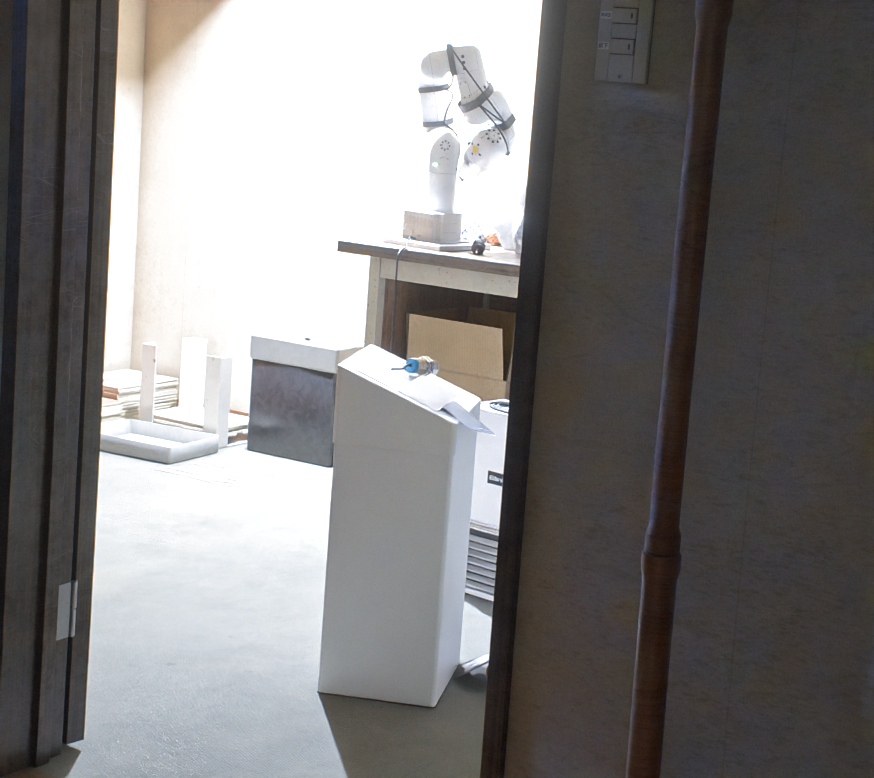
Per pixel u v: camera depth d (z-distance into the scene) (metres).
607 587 2.440
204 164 5.961
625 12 2.342
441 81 4.899
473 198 5.426
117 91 5.975
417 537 3.506
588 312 2.419
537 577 2.497
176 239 6.052
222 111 5.902
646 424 2.388
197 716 3.418
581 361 2.431
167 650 3.772
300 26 5.708
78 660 3.199
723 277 2.312
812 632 2.292
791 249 2.261
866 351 2.222
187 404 6.008
